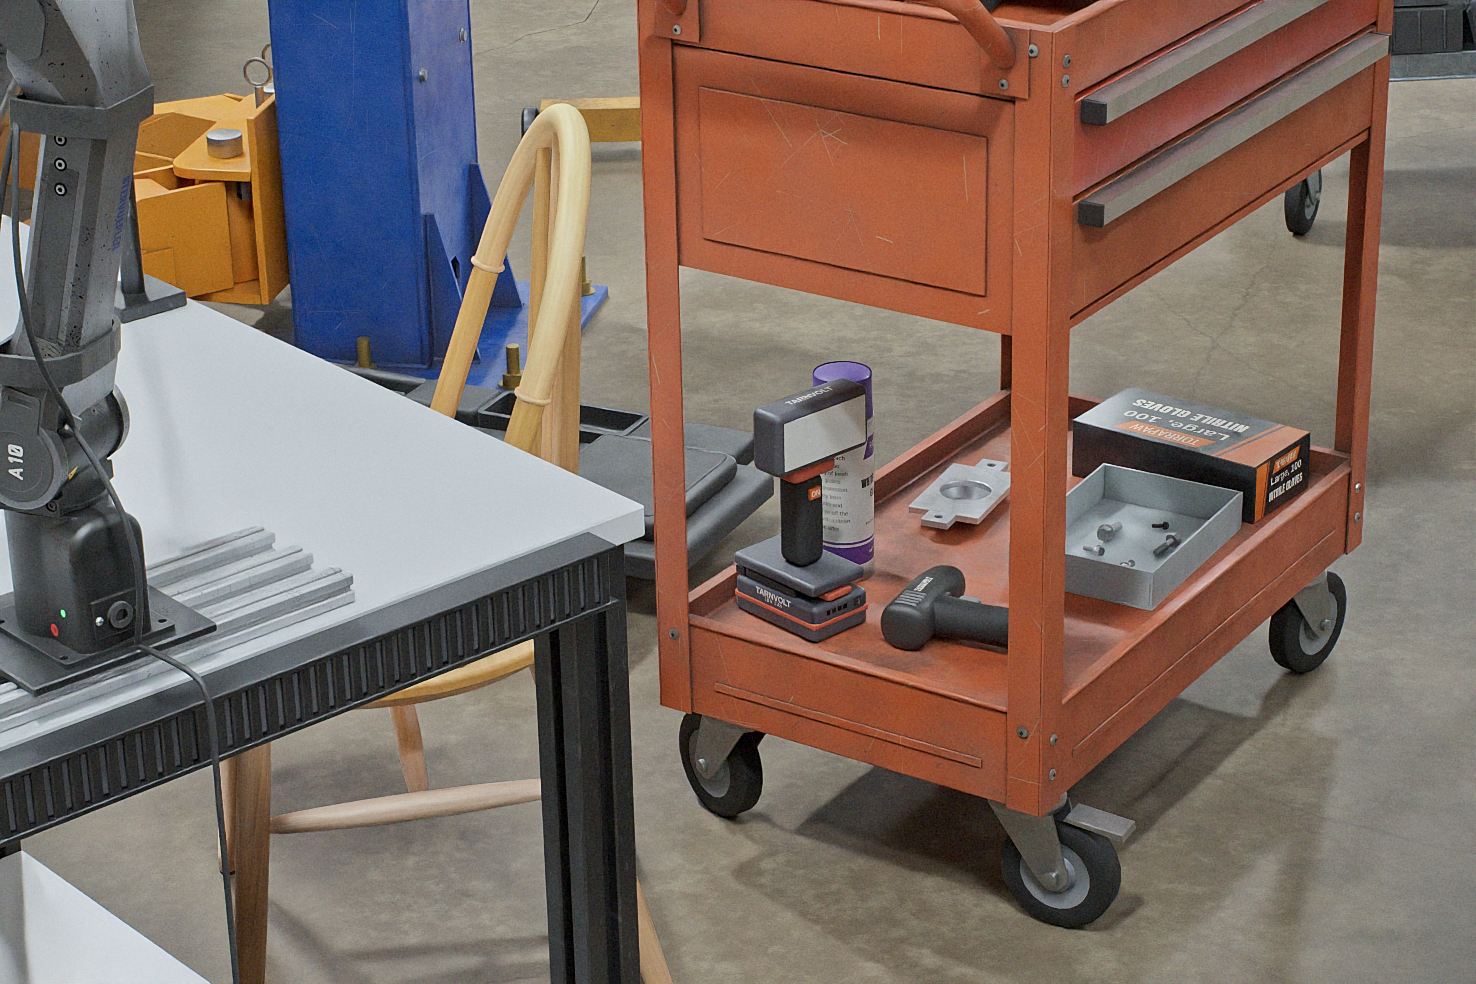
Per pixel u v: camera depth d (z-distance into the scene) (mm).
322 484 2290
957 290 3144
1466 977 3320
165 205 4716
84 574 1971
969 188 3096
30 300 1928
